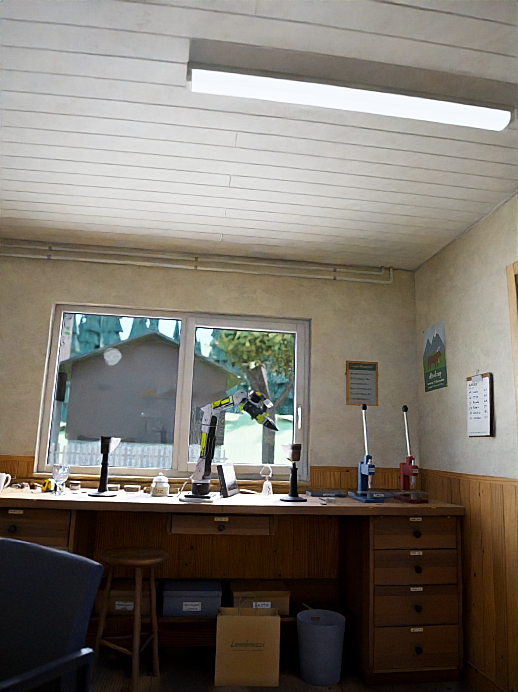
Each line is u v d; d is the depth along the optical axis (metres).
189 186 2.447
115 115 1.913
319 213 2.688
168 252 3.287
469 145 2.021
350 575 2.765
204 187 2.452
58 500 2.318
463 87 1.690
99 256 3.226
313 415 3.207
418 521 2.562
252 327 3.302
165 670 2.512
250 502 2.522
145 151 2.155
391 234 2.918
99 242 3.185
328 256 3.298
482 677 2.360
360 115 1.868
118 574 2.870
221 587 2.866
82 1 1.393
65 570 1.315
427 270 3.297
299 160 2.188
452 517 2.590
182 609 2.618
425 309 3.296
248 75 1.640
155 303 3.215
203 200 2.587
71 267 3.188
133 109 1.875
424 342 3.276
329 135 2.000
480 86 1.680
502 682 2.214
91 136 2.053
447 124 1.895
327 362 3.289
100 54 1.601
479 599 2.458
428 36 1.480
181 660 2.641
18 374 3.016
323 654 2.414
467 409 2.669
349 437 3.210
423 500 2.699
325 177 2.321
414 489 3.157
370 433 3.234
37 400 3.001
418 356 3.361
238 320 3.299
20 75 1.698
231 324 3.288
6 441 2.931
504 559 2.286
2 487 2.383
